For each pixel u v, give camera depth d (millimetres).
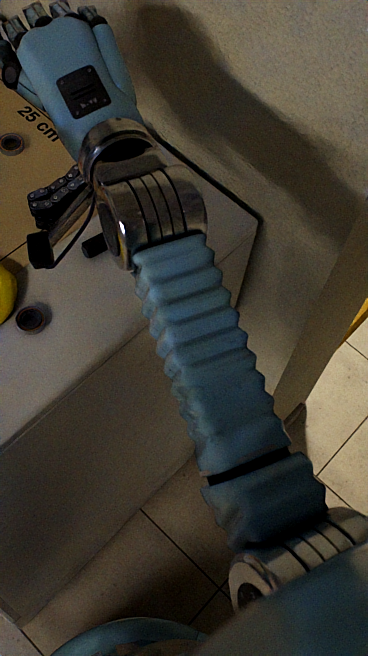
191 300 472
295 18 596
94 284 733
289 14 598
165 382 941
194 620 1366
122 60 570
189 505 1478
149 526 1449
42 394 666
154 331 497
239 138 750
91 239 748
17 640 1322
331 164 675
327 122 645
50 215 747
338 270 812
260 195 787
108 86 554
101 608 1362
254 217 798
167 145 858
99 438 874
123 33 780
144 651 693
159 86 794
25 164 805
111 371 742
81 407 744
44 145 822
